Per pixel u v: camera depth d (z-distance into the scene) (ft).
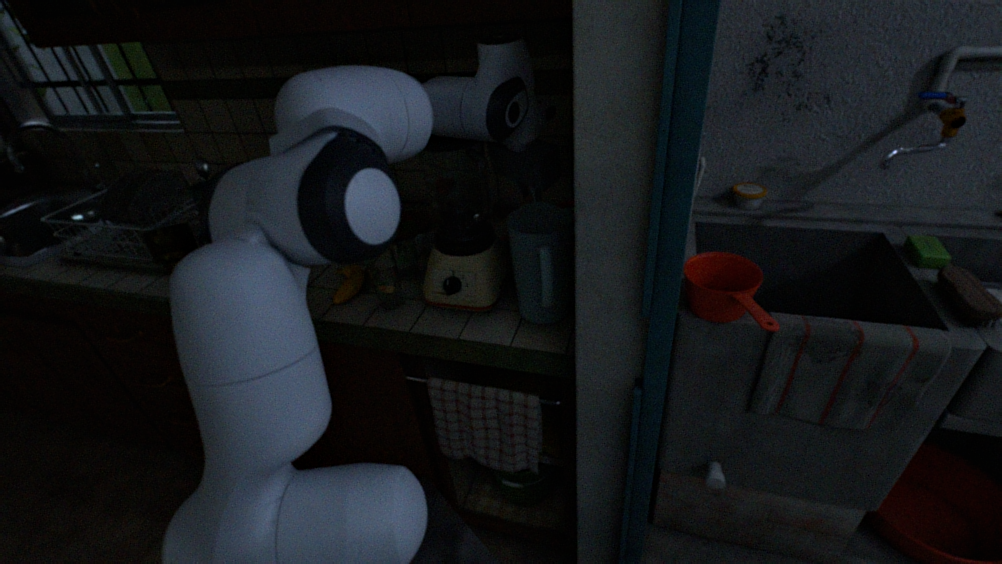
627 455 3.020
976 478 4.696
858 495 3.748
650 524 4.973
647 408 2.622
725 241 4.347
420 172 4.771
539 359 3.000
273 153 1.479
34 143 6.191
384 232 1.426
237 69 4.708
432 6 2.851
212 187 1.530
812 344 3.066
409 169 4.788
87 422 6.048
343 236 1.331
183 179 4.922
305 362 1.405
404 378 3.625
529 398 3.198
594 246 2.242
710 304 3.099
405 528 1.508
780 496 4.173
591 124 1.930
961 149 3.821
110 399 5.440
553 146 2.893
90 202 5.810
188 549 1.445
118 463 6.182
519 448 3.542
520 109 2.498
